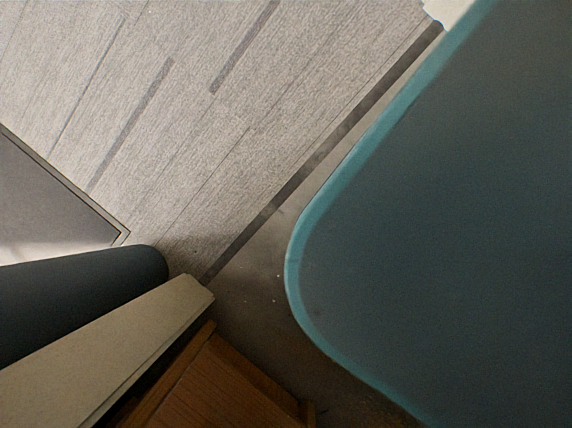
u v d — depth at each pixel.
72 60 0.363
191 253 0.403
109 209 0.408
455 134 0.091
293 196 0.360
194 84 0.346
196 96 0.349
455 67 0.087
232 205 0.376
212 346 0.395
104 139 0.383
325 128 0.334
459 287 0.103
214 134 0.357
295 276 0.113
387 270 0.106
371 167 0.098
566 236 0.093
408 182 0.097
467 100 0.089
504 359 0.107
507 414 0.112
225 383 0.310
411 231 0.101
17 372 0.160
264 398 0.337
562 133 0.087
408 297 0.107
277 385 0.430
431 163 0.095
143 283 0.343
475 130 0.090
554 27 0.081
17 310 0.190
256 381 0.401
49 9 0.353
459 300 0.104
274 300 0.400
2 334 0.177
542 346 0.103
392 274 0.106
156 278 0.375
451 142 0.092
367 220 0.102
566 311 0.099
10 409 0.145
